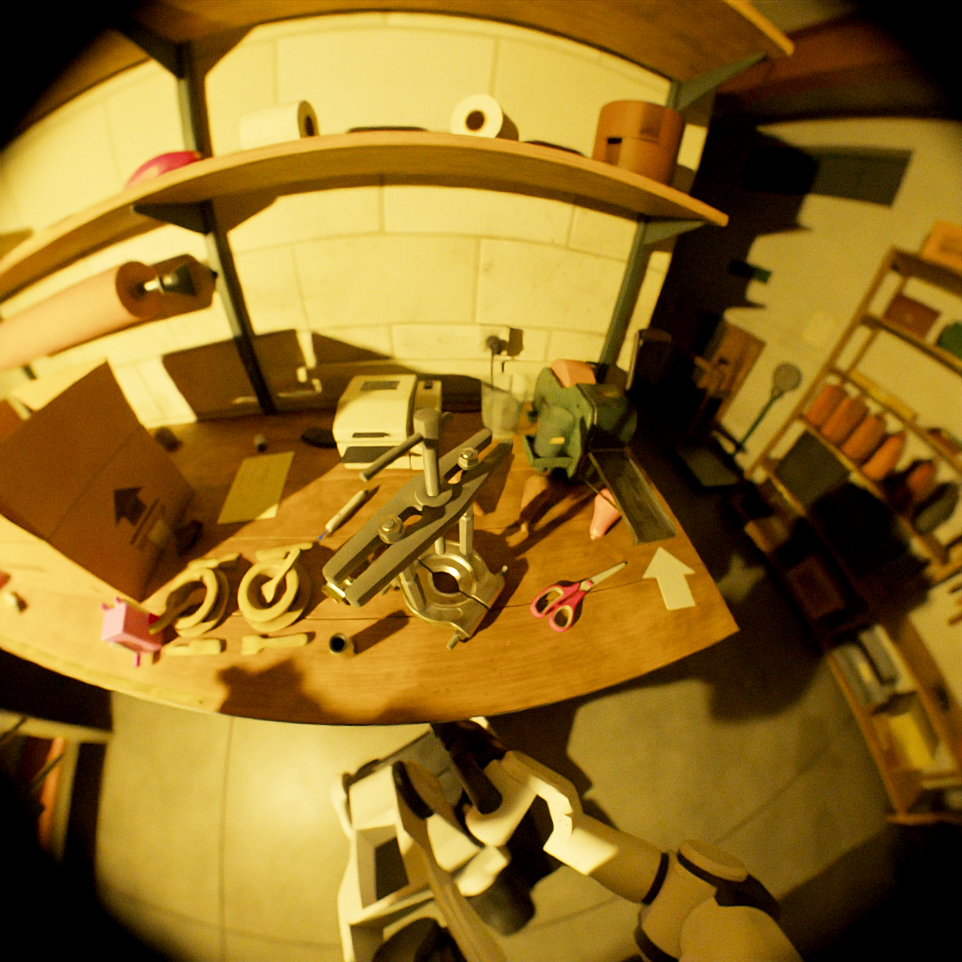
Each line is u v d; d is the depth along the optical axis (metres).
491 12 0.186
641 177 0.314
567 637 0.410
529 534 0.542
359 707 0.302
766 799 0.580
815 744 0.696
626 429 0.547
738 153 1.298
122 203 0.158
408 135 0.245
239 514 0.483
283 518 0.499
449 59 0.265
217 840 0.357
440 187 0.459
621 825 0.612
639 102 0.245
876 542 0.822
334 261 0.524
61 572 0.190
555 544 0.537
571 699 0.983
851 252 0.870
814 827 0.417
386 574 0.218
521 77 0.305
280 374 0.658
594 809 0.665
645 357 2.509
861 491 1.080
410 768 0.414
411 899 0.164
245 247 0.435
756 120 1.011
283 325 0.594
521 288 0.659
